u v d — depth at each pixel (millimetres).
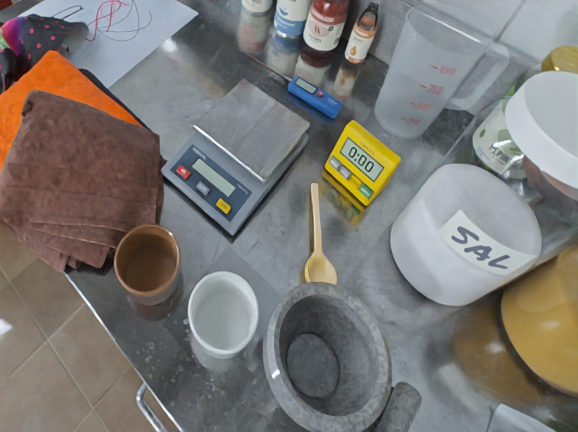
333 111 593
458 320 439
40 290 1379
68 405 1187
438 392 398
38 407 1181
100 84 590
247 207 487
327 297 373
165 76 646
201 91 629
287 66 670
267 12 754
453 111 622
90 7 744
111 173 482
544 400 396
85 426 1158
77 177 466
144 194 498
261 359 410
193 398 388
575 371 364
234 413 382
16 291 1376
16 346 1274
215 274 411
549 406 394
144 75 646
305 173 546
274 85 643
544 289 382
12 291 1373
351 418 311
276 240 487
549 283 378
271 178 507
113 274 456
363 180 504
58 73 546
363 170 498
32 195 455
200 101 617
